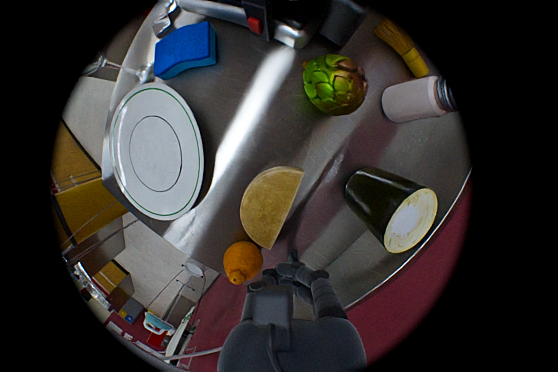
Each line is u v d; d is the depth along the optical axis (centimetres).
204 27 11.7
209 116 18.5
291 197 18.0
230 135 19.1
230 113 18.1
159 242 163.7
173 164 20.9
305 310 21.8
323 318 7.6
